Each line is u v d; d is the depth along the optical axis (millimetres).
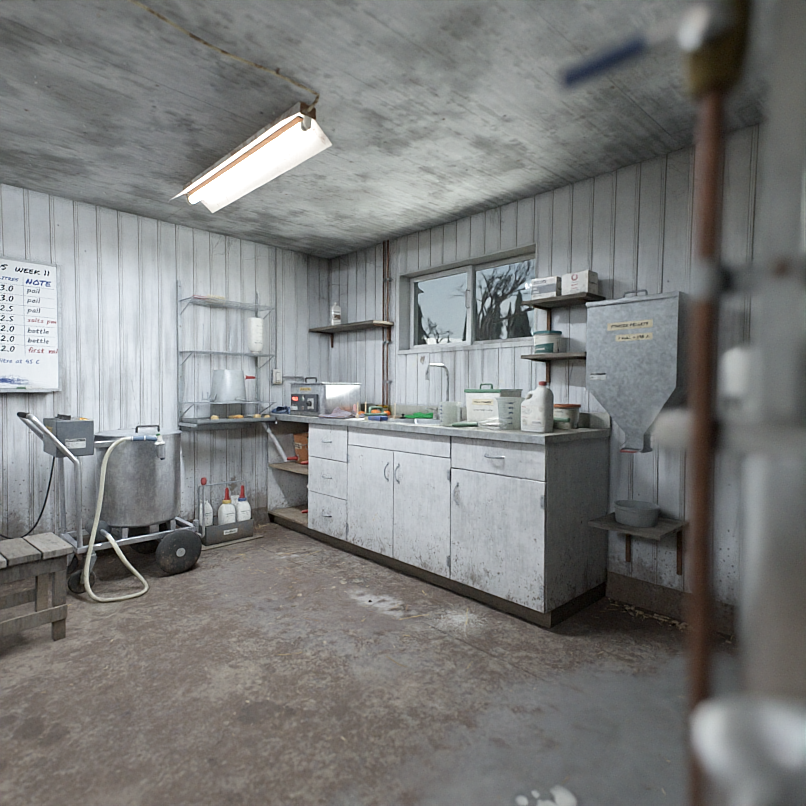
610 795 1437
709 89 329
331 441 3498
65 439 2745
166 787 1455
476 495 2602
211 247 3832
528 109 2134
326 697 1854
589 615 2542
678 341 2211
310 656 2131
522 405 2514
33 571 2213
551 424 2448
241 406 4023
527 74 1906
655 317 2263
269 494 4183
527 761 1554
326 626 2394
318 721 1724
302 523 3813
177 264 3668
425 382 3728
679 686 1958
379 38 1719
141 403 3526
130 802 1408
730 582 2365
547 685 1942
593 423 2790
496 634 2331
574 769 1527
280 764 1534
